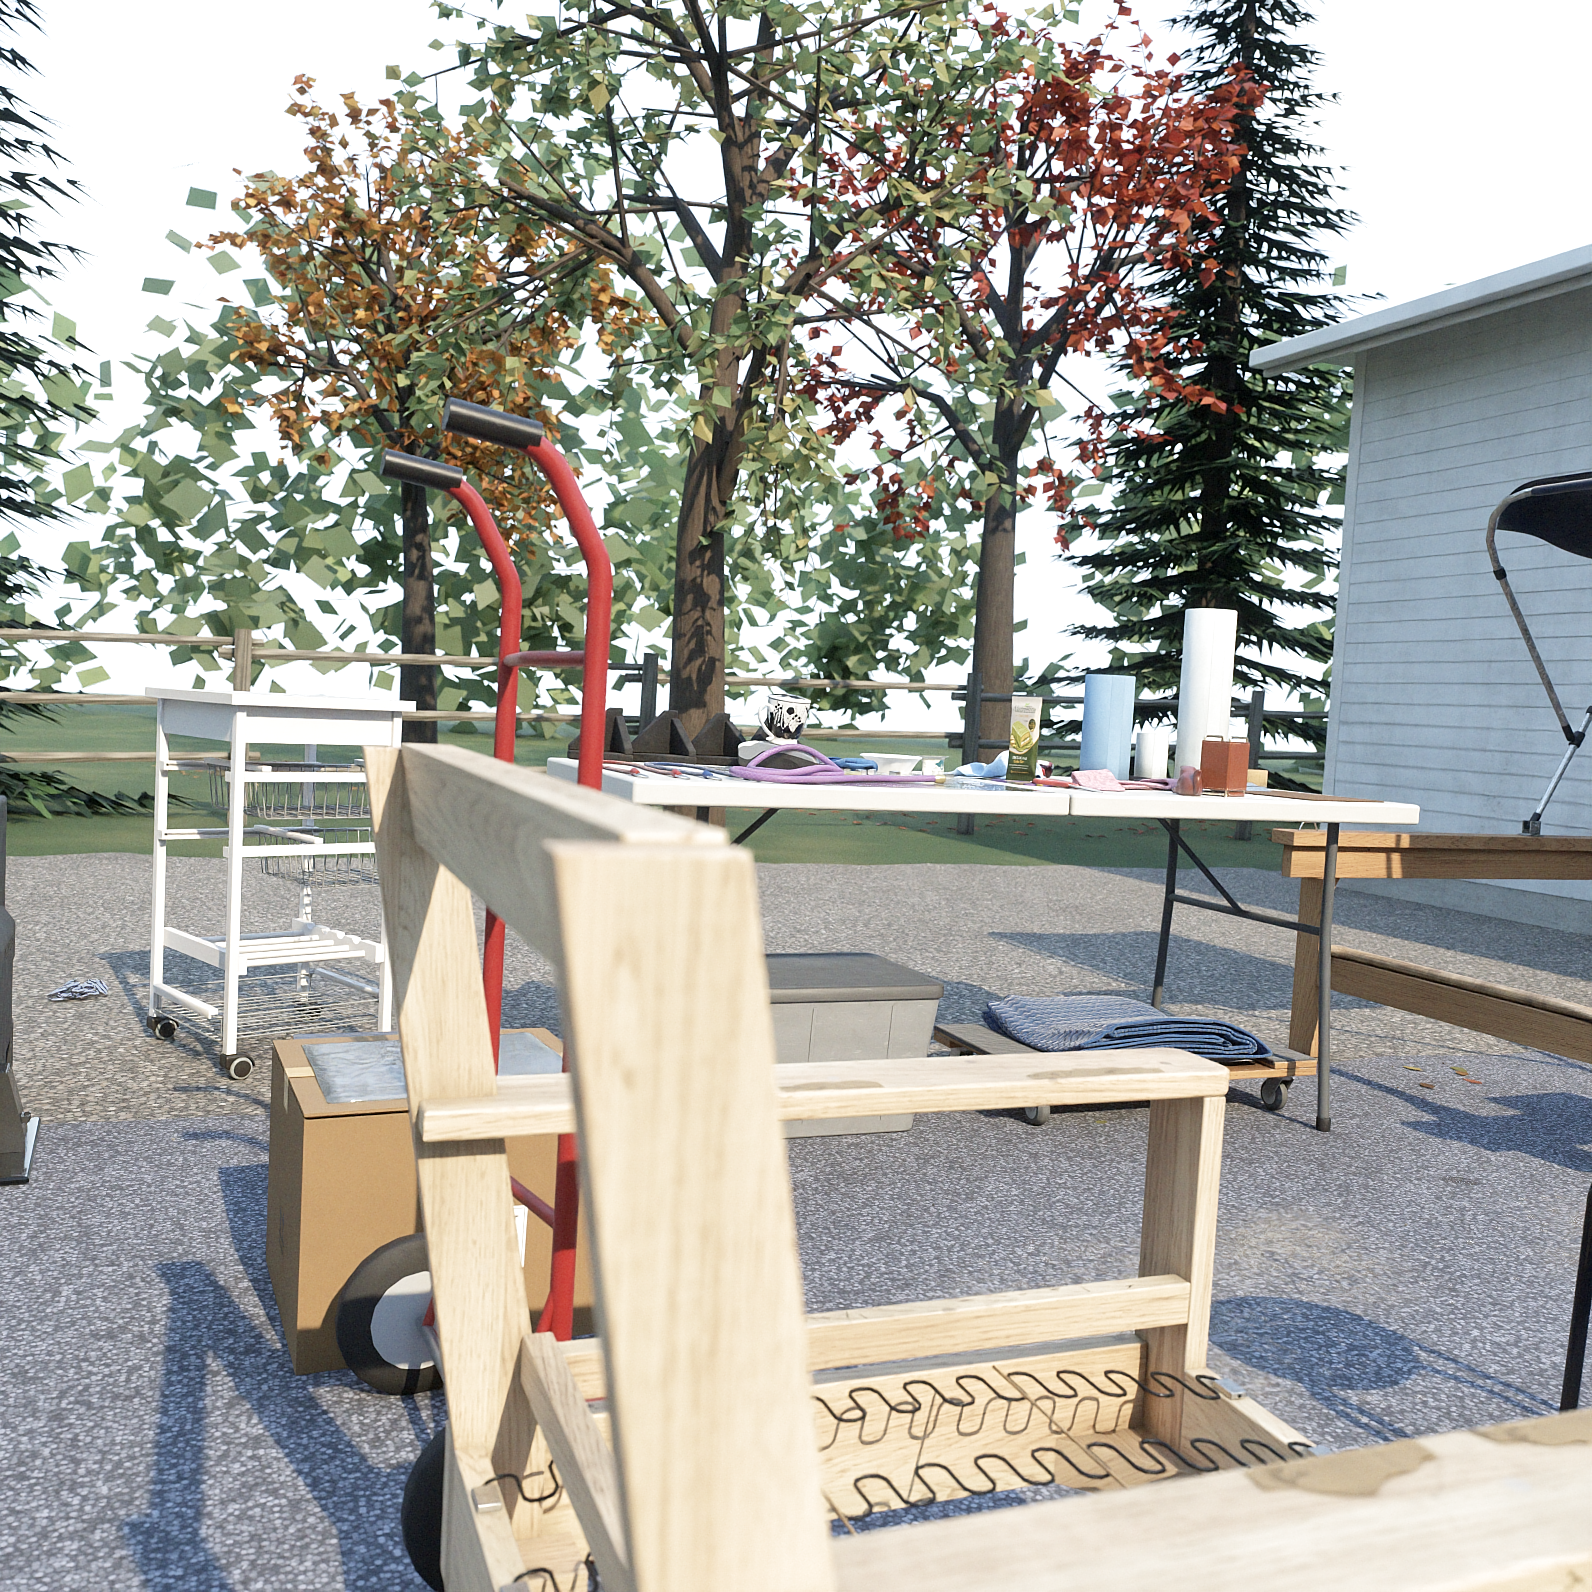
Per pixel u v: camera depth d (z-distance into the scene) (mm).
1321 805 3105
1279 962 5582
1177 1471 1364
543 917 639
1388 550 8160
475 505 1701
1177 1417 1395
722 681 8899
